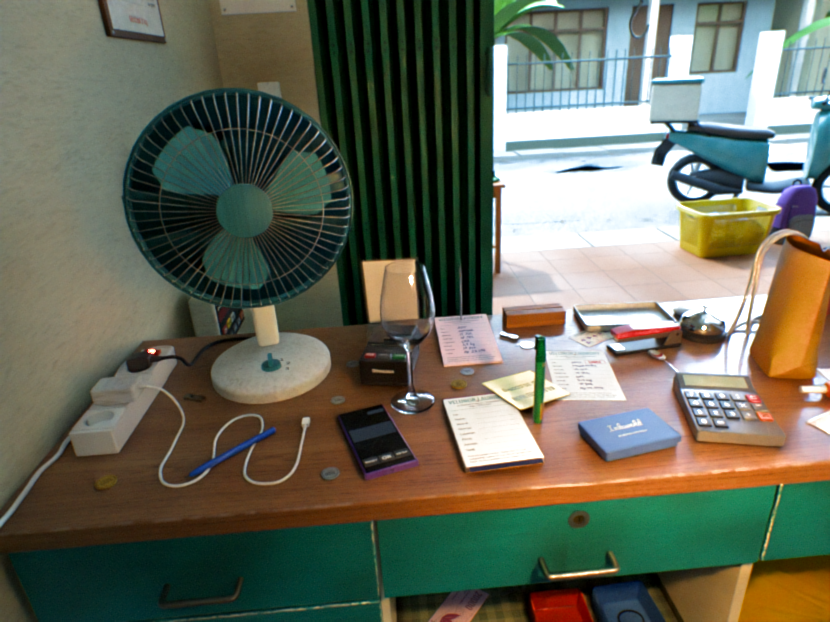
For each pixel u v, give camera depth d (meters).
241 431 0.848
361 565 0.758
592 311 1.177
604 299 3.425
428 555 0.759
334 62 1.993
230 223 0.860
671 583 1.064
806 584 1.107
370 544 0.744
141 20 1.275
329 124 2.136
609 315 1.155
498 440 0.782
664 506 0.754
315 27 1.946
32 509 0.714
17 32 0.843
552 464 0.744
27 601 0.774
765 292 3.401
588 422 0.795
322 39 2.044
